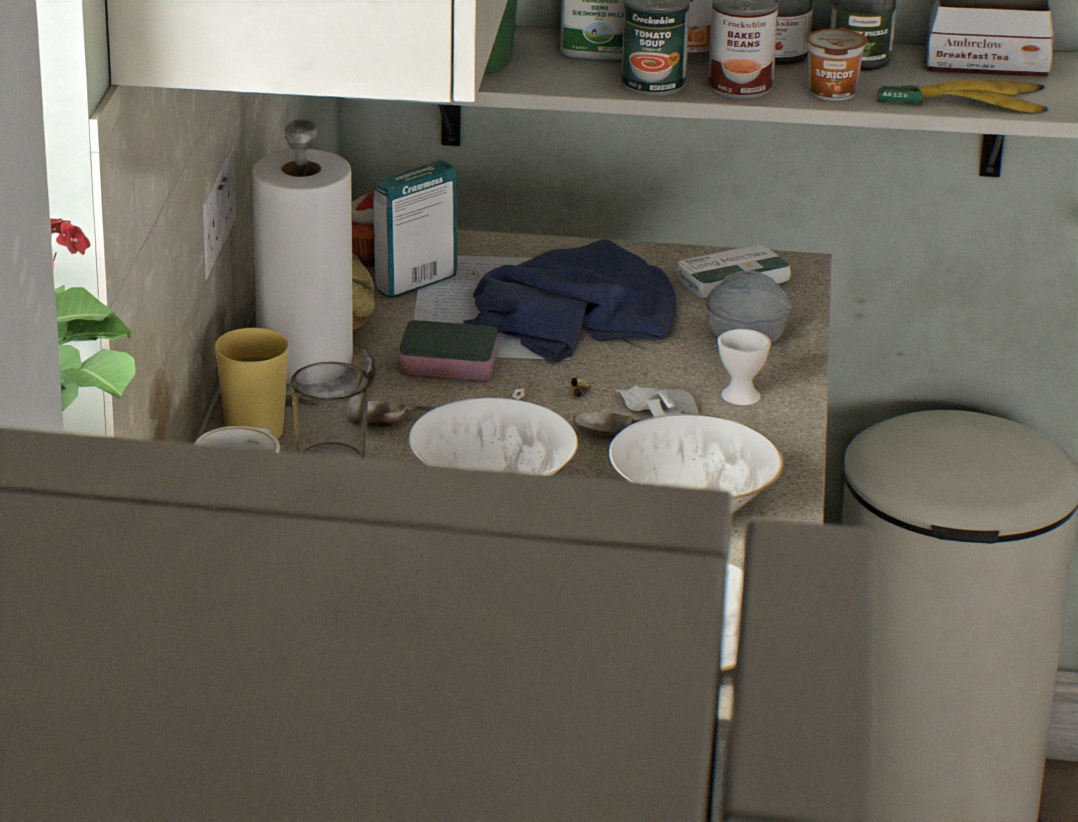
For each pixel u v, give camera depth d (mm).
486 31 2319
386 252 2996
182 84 2326
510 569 377
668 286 3001
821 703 351
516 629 364
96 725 349
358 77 2282
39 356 1023
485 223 3563
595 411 2774
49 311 1033
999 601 3287
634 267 3029
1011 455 3328
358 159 3568
